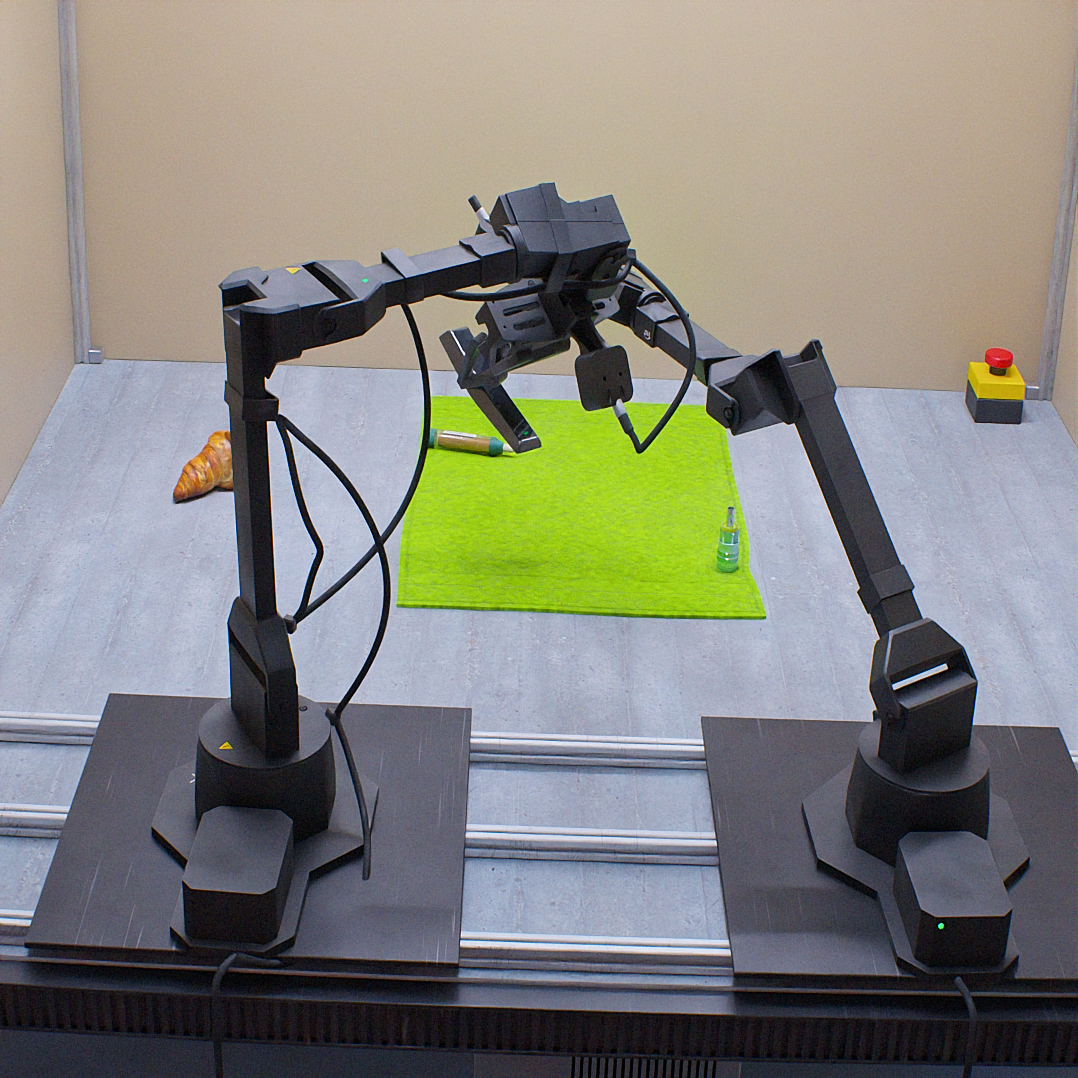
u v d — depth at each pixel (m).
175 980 1.646
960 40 2.615
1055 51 2.619
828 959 1.655
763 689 2.084
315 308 1.601
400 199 2.702
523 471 2.511
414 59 2.629
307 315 1.600
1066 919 1.711
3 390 2.376
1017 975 1.643
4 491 2.395
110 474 2.469
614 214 1.763
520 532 2.365
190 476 2.405
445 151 2.677
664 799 1.902
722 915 1.749
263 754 1.733
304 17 2.608
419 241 2.724
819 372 1.832
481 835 1.803
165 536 2.331
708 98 2.648
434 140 2.671
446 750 1.910
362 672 1.759
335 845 1.753
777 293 2.750
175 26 2.613
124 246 2.728
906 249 2.725
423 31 2.615
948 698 1.745
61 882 1.703
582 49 2.624
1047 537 2.416
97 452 2.524
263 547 1.682
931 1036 1.648
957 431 2.682
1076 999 1.665
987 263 2.732
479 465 2.521
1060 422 2.724
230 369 1.642
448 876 1.737
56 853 1.739
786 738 1.951
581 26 2.612
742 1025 1.647
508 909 1.745
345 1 2.600
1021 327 2.767
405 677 2.078
